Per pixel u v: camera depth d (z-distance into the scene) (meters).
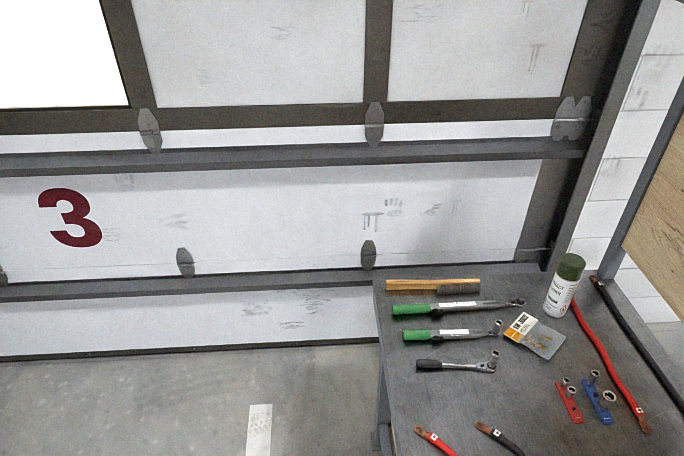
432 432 1.132
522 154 1.757
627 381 1.239
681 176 1.194
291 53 1.542
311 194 1.872
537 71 1.631
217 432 2.094
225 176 1.798
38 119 1.617
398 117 1.696
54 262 1.998
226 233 1.962
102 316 2.210
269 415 2.157
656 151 1.265
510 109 1.704
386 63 1.575
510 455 1.089
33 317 2.185
